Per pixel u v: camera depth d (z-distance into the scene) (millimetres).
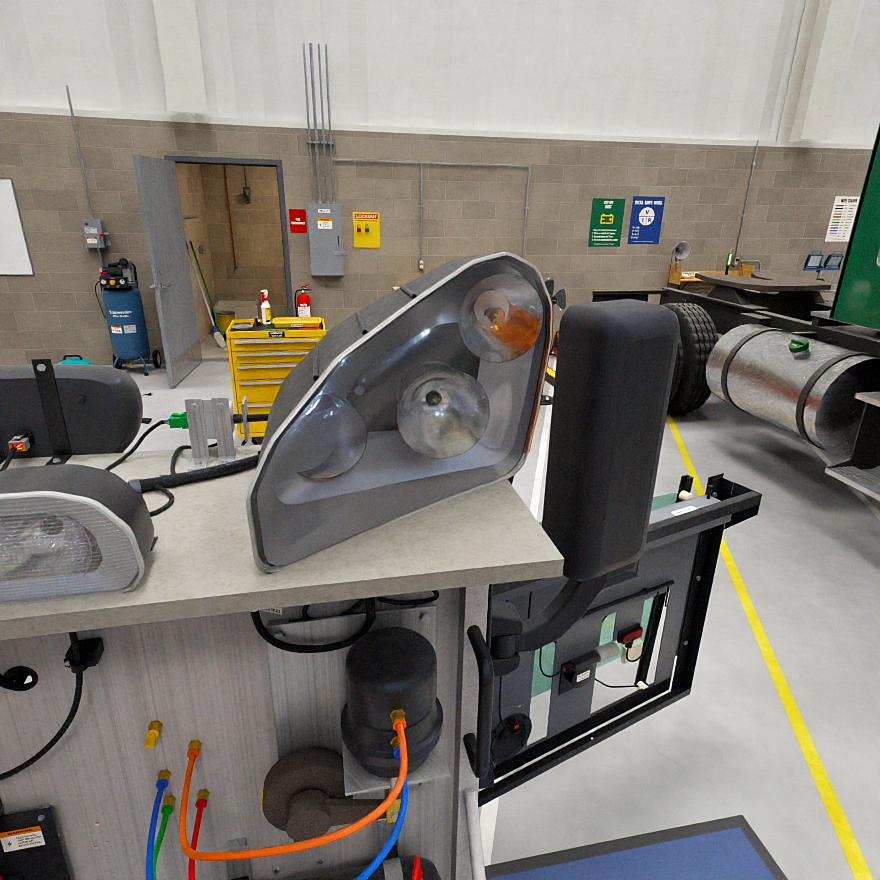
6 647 921
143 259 6677
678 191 7651
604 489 1103
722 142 7546
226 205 9151
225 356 7484
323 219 6805
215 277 9474
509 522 786
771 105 7647
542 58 6883
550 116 7118
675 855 1873
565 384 1087
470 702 1103
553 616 1274
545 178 7254
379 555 708
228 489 859
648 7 6963
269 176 9131
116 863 1114
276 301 9787
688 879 1809
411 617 1031
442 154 6923
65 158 6211
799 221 8142
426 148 6866
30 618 598
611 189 7466
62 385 920
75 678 964
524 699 1824
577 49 6968
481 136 6941
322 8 6331
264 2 6194
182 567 678
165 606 624
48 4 5884
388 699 874
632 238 7744
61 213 6372
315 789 1032
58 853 1055
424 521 784
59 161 6210
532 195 7293
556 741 1982
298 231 6895
